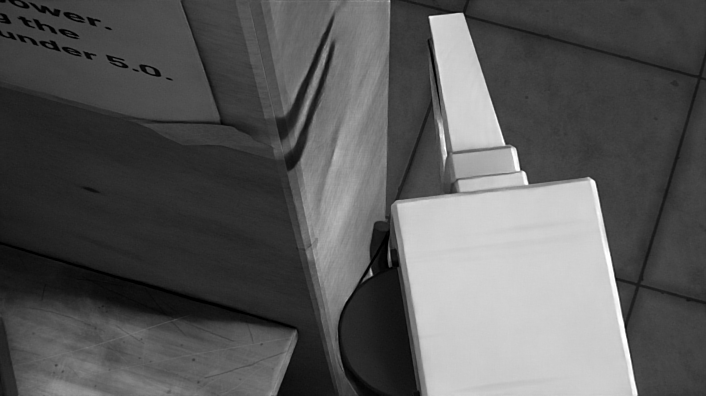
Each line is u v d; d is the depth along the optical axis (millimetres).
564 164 1849
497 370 393
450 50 454
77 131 544
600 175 1844
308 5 424
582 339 395
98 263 871
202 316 889
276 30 389
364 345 421
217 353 882
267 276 739
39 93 504
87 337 887
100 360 883
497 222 405
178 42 398
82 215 722
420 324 397
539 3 1916
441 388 392
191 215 640
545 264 402
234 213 609
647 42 1897
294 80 445
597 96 1876
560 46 1897
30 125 557
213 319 889
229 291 827
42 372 881
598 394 390
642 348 1777
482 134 433
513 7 1915
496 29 1906
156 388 877
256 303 843
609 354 394
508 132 1864
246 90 429
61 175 637
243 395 874
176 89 443
